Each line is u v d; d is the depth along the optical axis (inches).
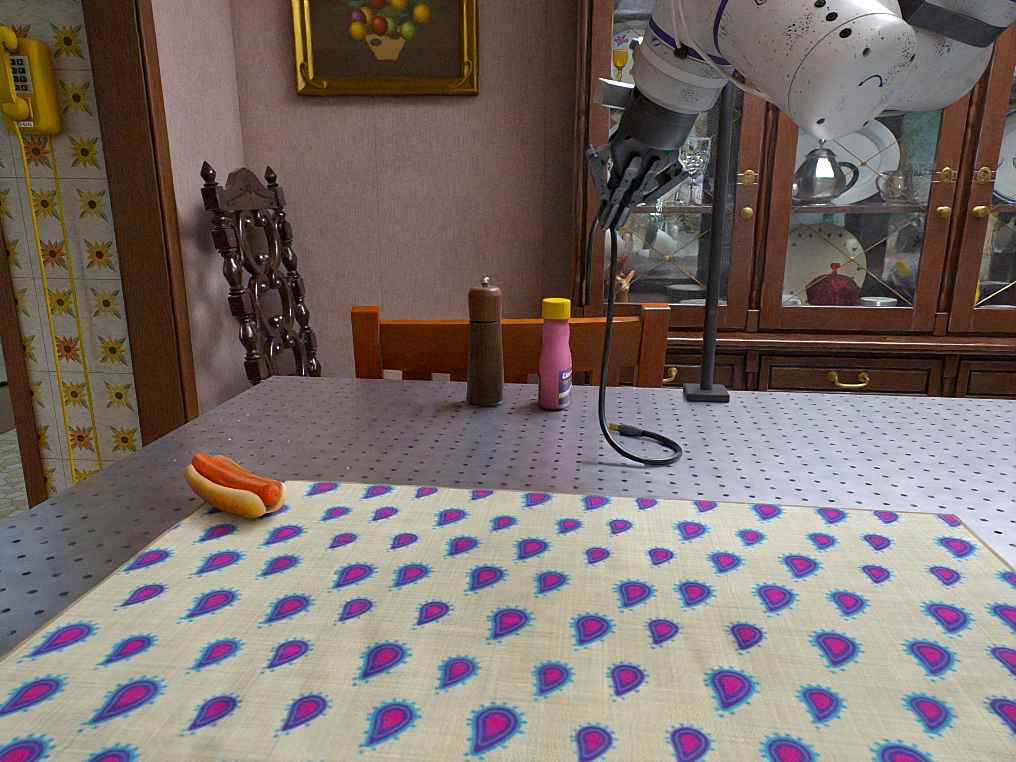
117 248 78.71
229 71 90.90
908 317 77.30
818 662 19.27
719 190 40.73
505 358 50.03
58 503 29.01
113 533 26.48
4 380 181.31
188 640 20.15
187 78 81.82
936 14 24.83
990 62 71.33
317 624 20.83
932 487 30.68
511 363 50.23
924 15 24.79
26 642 20.17
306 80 90.56
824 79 23.01
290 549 25.13
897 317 77.41
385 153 92.80
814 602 22.02
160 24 76.79
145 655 19.54
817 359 76.78
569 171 90.90
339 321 98.76
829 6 23.28
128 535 26.32
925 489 30.47
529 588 22.67
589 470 32.31
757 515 27.81
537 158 90.94
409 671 18.80
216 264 88.70
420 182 93.19
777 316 78.68
